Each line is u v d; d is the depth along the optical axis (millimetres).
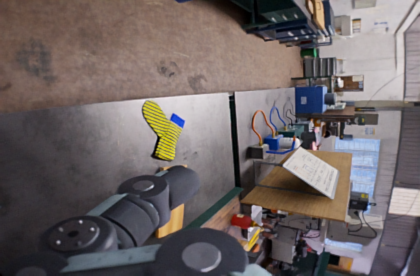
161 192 105
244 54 3026
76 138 495
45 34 1065
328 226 3735
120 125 590
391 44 5196
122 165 603
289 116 1956
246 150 1231
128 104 607
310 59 5999
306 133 1728
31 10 983
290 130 1653
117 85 1466
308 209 1093
